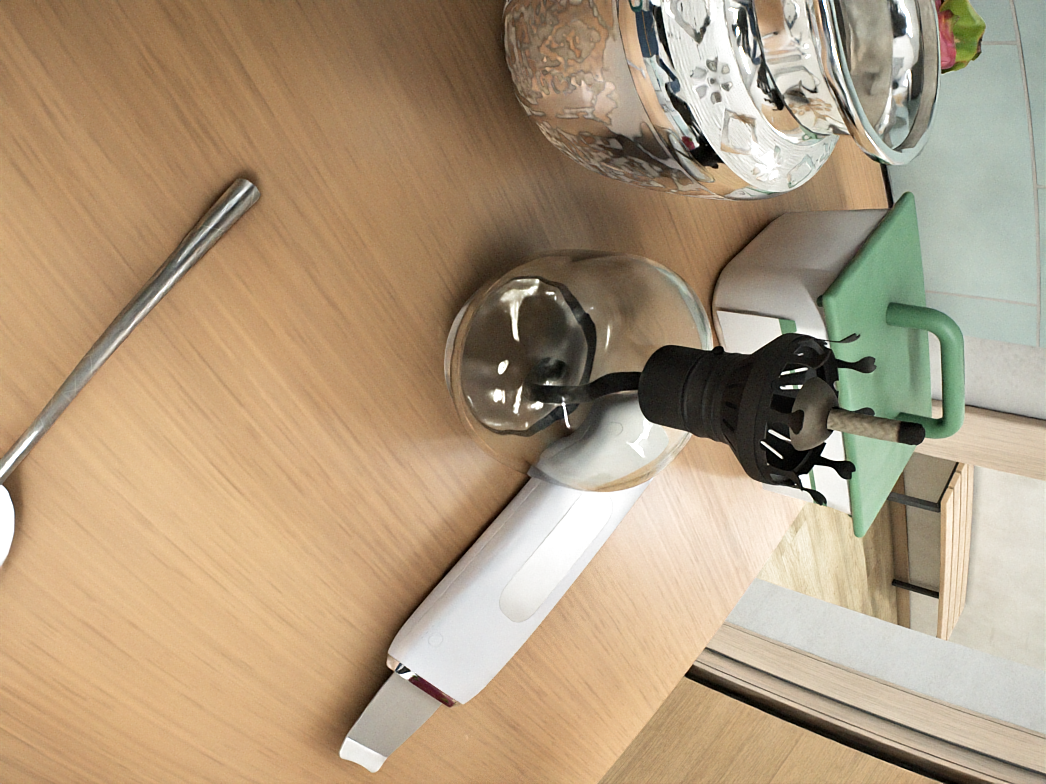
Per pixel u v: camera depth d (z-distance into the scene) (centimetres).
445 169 21.3
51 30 12.9
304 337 19.3
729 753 128.7
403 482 22.6
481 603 23.4
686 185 19.3
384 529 22.4
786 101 16.7
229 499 18.6
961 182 41.4
